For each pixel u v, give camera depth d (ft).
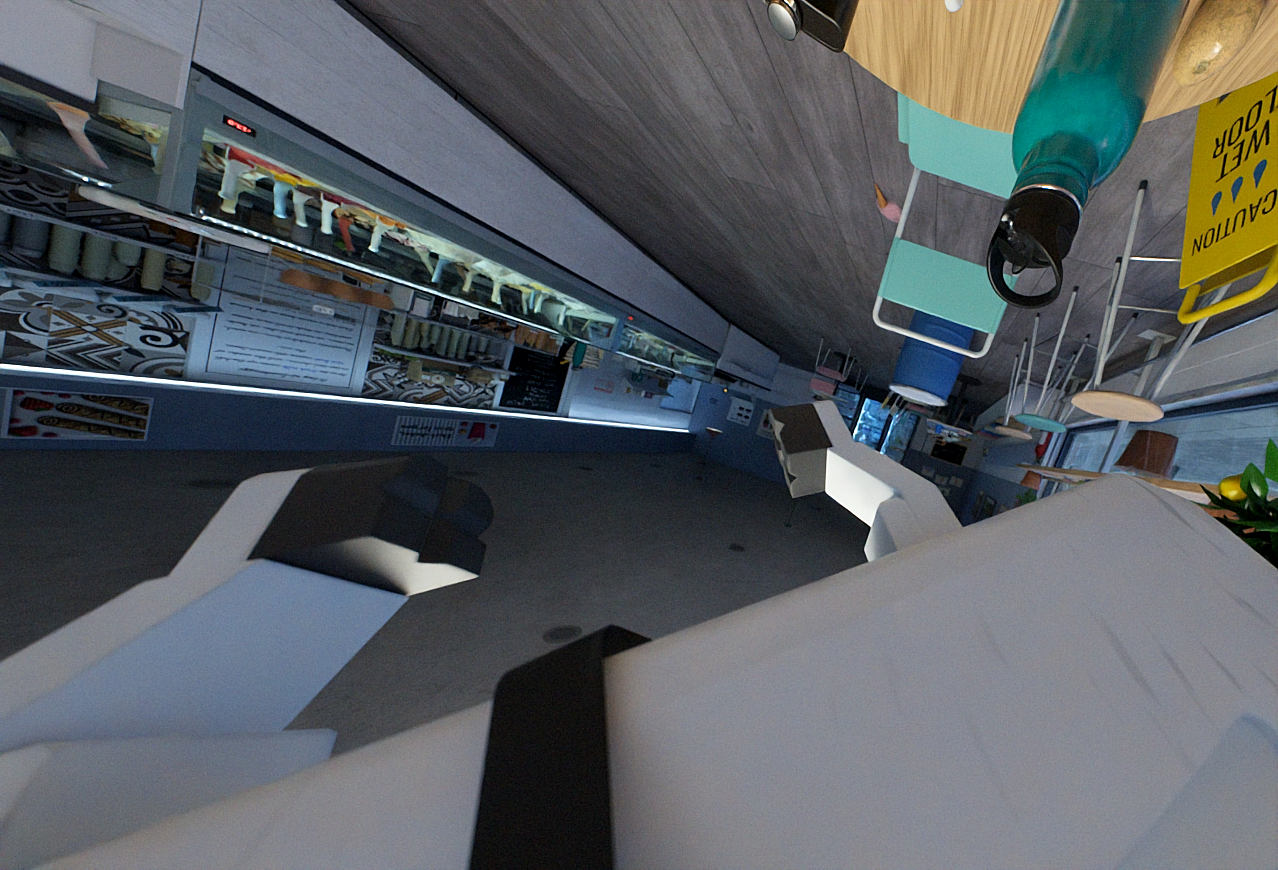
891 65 1.147
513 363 15.937
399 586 0.164
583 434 18.904
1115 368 8.295
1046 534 0.175
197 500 7.526
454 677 5.695
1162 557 0.183
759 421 27.287
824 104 3.867
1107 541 0.181
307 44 4.351
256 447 9.887
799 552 15.320
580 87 4.839
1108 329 3.783
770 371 22.980
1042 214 0.590
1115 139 0.588
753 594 10.905
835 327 12.729
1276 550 1.900
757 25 3.275
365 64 4.803
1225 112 2.511
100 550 5.856
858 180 4.868
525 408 17.026
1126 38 0.529
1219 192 2.508
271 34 4.116
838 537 19.084
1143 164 3.383
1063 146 0.586
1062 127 0.583
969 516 20.629
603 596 8.661
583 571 9.351
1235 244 2.363
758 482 25.548
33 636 4.530
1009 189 2.495
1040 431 11.228
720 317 16.491
